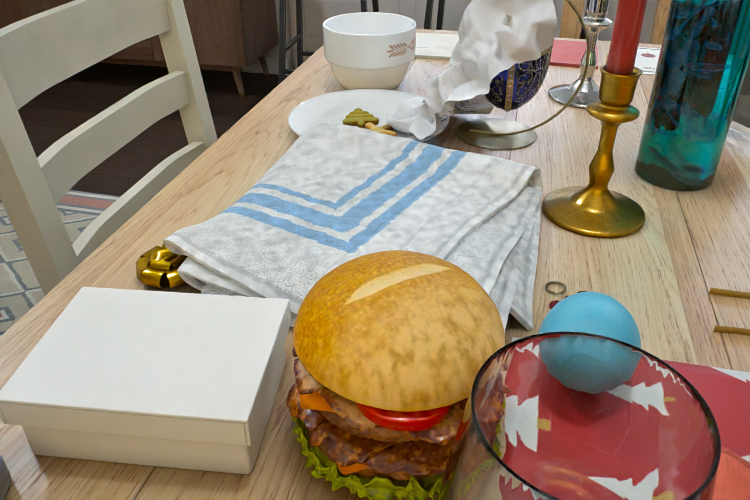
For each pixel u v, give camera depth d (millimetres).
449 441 314
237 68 2936
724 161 672
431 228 493
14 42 644
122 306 390
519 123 755
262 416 361
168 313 384
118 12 815
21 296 1710
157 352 355
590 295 382
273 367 363
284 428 371
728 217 573
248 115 781
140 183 885
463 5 2998
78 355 353
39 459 351
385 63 800
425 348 286
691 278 494
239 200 547
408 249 470
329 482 340
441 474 324
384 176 569
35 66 682
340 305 303
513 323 450
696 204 593
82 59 759
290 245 474
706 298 473
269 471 346
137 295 399
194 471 346
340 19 865
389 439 305
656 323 449
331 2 3135
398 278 312
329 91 852
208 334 368
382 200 533
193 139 1005
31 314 459
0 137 614
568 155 683
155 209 587
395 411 290
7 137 622
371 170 579
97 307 389
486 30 641
